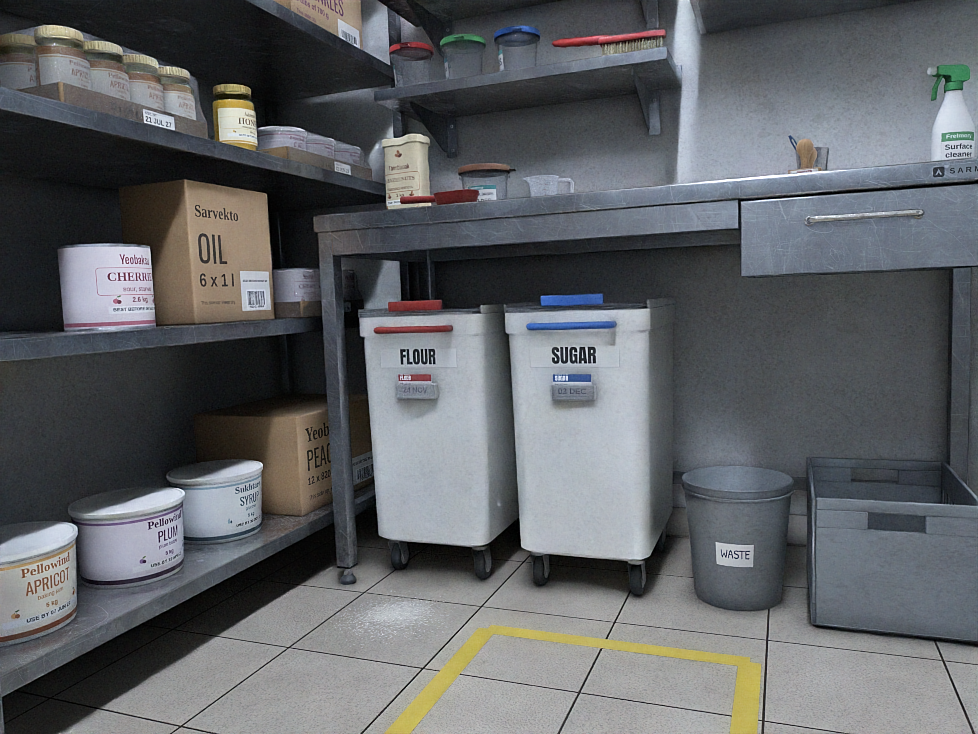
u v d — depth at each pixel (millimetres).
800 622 1579
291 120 2507
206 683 1421
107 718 1311
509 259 2281
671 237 2059
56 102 1211
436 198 1800
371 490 2137
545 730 1224
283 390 2549
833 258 1426
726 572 1640
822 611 1537
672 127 2076
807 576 1827
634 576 1728
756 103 1994
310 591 1858
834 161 1942
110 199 1925
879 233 1395
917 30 1848
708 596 1683
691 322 2108
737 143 2021
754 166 2011
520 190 2248
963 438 1843
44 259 1752
